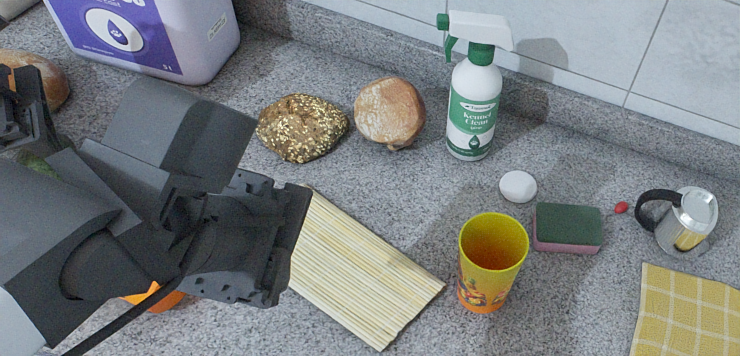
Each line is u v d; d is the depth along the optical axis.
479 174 0.874
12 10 0.807
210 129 0.346
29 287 0.254
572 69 0.908
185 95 0.331
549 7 0.830
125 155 0.321
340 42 0.918
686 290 0.845
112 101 0.784
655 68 0.878
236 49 0.891
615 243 0.866
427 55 0.907
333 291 0.704
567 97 0.922
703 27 0.811
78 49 0.791
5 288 0.244
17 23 0.815
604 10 0.818
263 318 0.673
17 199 0.267
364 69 0.936
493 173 0.882
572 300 0.792
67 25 0.758
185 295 0.665
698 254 0.873
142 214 0.319
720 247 0.915
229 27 0.848
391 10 0.883
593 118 0.947
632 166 0.967
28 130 0.610
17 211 0.263
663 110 0.939
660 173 0.974
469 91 0.767
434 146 0.882
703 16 0.798
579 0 0.813
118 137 0.322
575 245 0.818
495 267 0.773
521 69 0.926
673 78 0.887
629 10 0.811
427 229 0.797
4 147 0.601
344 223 0.757
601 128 0.961
